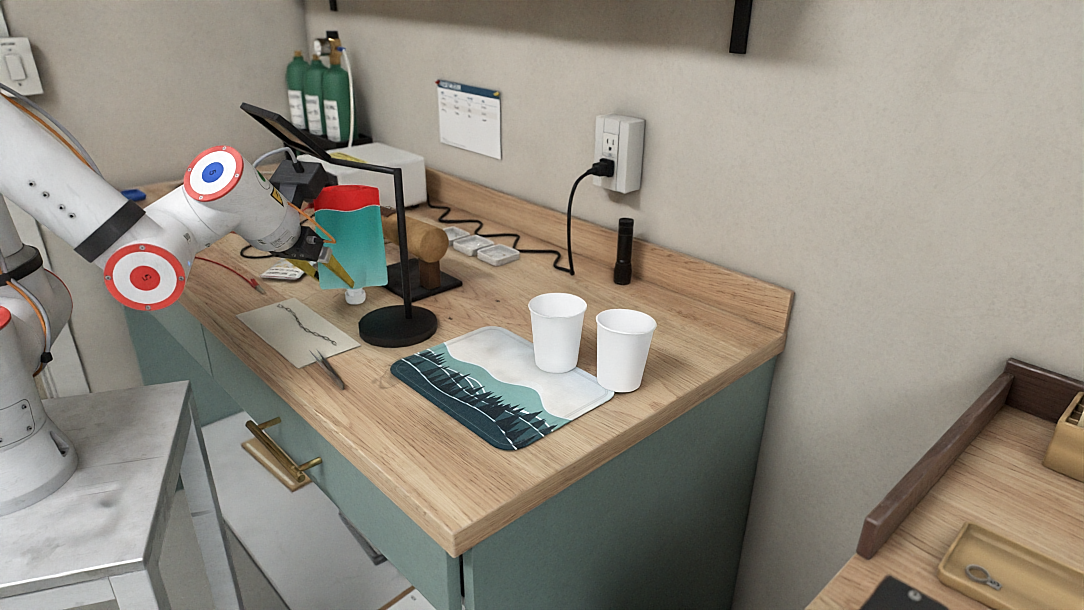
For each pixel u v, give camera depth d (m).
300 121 1.903
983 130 0.830
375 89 1.783
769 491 1.225
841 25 0.913
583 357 1.023
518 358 1.012
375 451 0.821
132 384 1.948
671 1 1.086
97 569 0.746
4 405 0.793
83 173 0.744
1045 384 0.847
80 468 0.890
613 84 1.217
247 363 1.050
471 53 1.469
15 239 0.883
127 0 1.651
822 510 1.155
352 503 0.926
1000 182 0.833
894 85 0.887
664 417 0.923
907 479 0.687
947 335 0.929
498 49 1.405
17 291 0.875
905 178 0.910
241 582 1.780
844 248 0.998
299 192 1.012
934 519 0.702
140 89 1.729
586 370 0.991
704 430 1.039
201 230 0.877
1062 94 0.766
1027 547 0.650
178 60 1.765
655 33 1.124
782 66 0.987
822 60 0.944
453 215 1.595
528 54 1.347
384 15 1.660
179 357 1.955
